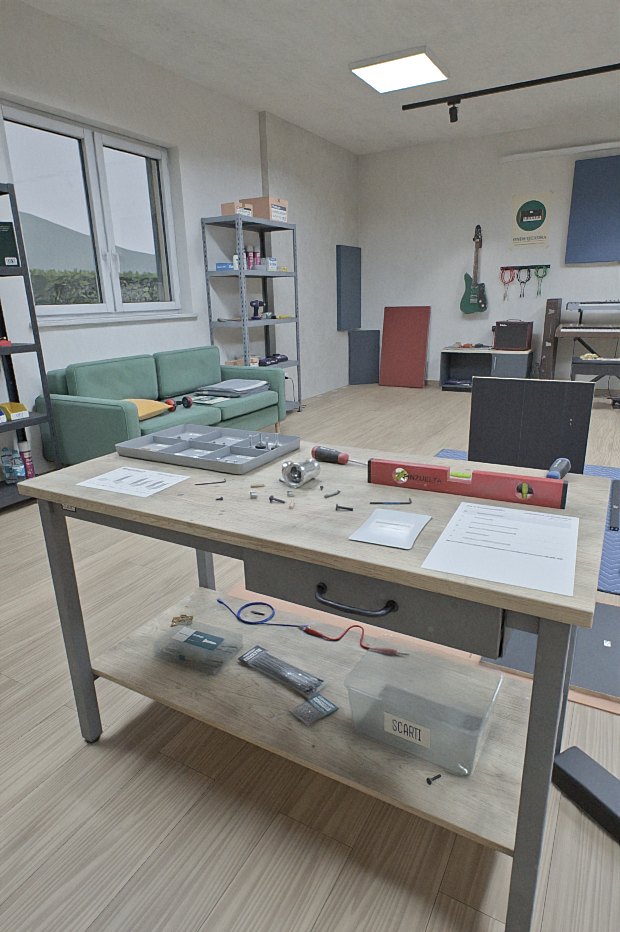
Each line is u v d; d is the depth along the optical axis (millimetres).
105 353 3962
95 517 1214
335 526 984
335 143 6248
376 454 1421
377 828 1233
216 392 4194
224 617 1667
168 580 2345
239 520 1021
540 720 811
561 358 6311
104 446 3266
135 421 3183
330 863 1159
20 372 3421
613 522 2754
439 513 1031
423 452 4140
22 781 1377
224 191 4853
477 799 1048
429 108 5144
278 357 5441
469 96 4765
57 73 3388
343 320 6868
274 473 1288
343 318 6861
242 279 4600
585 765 1306
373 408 5788
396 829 1230
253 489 1184
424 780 1092
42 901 1100
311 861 1164
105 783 1365
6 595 2257
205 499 1132
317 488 1181
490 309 6537
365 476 1251
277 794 1323
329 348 6765
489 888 1103
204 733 1515
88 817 1276
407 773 1109
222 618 1662
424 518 1001
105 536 2800
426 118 5436
